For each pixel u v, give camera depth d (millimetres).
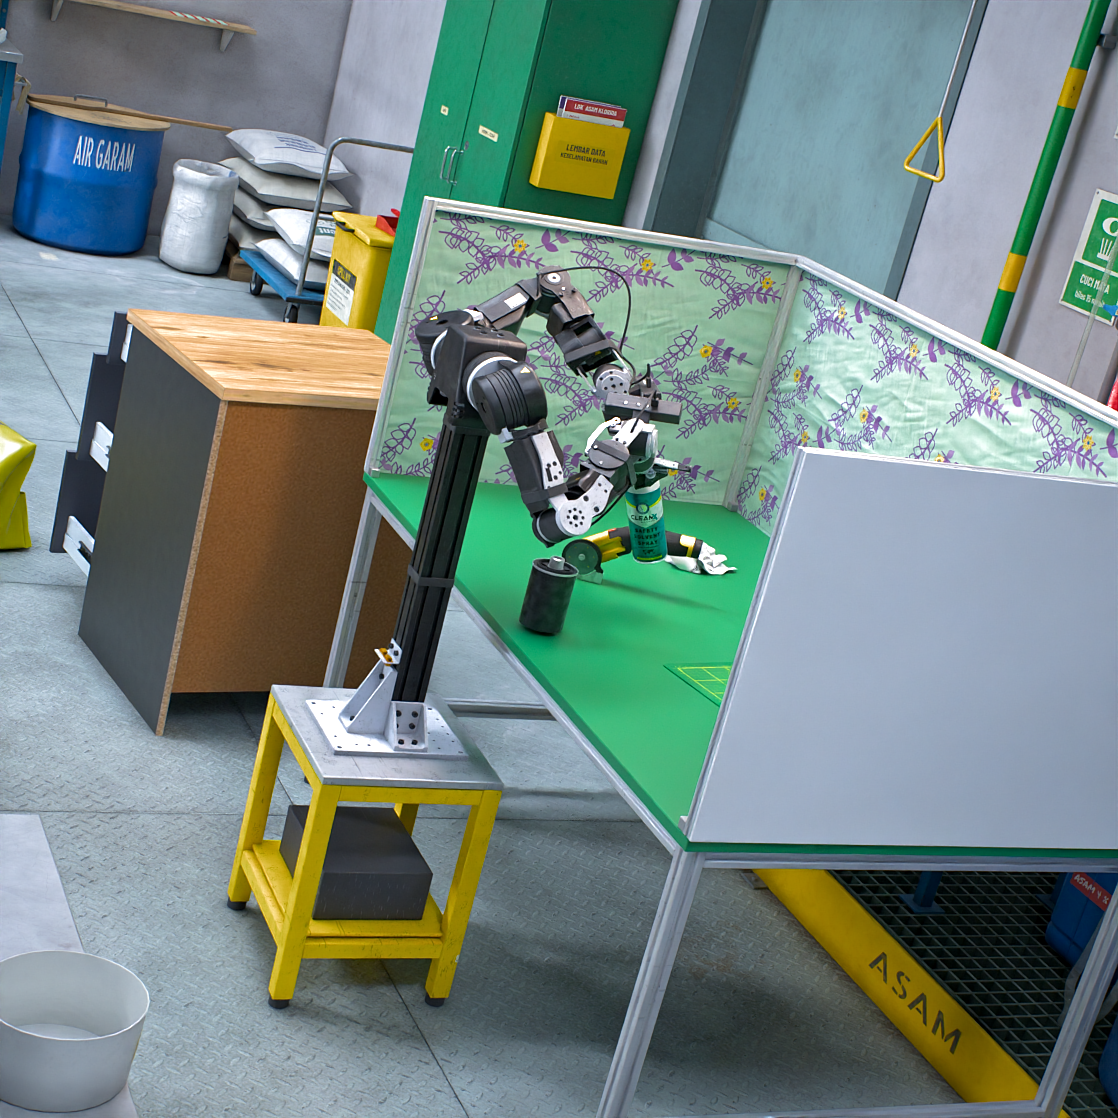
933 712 2815
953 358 3733
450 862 4092
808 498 2594
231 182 8765
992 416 3611
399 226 7278
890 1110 3163
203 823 4021
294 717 3484
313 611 4431
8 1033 1757
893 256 5559
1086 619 2848
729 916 4134
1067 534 2773
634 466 3324
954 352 3731
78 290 8110
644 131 6550
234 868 3710
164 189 9422
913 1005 3797
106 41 9059
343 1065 3323
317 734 3437
